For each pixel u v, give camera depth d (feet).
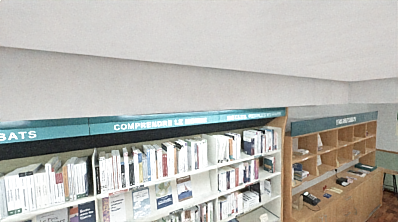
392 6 0.857
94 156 3.434
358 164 11.572
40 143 3.029
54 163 3.163
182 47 1.403
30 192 2.857
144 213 3.949
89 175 3.627
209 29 1.072
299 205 6.925
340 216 7.992
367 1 0.808
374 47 1.534
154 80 1.911
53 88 1.474
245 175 5.390
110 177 3.446
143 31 1.078
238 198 5.297
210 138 4.910
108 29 1.037
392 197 12.628
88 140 3.467
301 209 7.064
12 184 2.748
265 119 6.047
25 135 2.610
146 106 1.881
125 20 0.932
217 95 2.361
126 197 3.925
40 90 1.432
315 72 2.830
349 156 9.511
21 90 1.375
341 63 2.177
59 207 3.012
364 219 9.738
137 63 1.811
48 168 2.949
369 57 1.899
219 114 4.465
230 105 2.488
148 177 3.845
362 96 4.268
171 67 2.004
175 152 4.156
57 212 3.210
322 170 8.105
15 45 1.265
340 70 2.697
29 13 0.839
